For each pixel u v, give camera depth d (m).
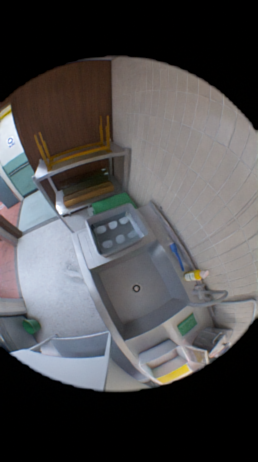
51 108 0.400
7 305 0.532
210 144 0.222
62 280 1.231
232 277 0.258
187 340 0.270
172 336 0.331
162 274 0.780
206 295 0.424
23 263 1.292
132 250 0.671
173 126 0.330
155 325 0.418
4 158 1.005
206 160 0.289
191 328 0.328
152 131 0.479
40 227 1.672
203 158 0.297
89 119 0.696
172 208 0.661
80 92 0.361
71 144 0.870
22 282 1.112
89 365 0.174
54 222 1.726
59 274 1.273
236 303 0.157
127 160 0.959
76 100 0.438
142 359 0.202
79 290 1.177
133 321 0.601
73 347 0.543
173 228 0.722
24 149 0.601
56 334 0.734
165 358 0.201
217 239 0.368
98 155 0.748
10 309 0.536
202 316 0.363
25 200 2.095
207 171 0.312
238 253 0.236
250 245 0.164
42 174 0.654
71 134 0.769
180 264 0.584
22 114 0.254
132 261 0.895
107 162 1.281
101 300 0.506
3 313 0.352
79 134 0.809
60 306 1.023
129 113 0.527
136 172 0.910
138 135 0.616
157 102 0.277
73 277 1.266
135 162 0.848
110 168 1.326
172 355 0.206
